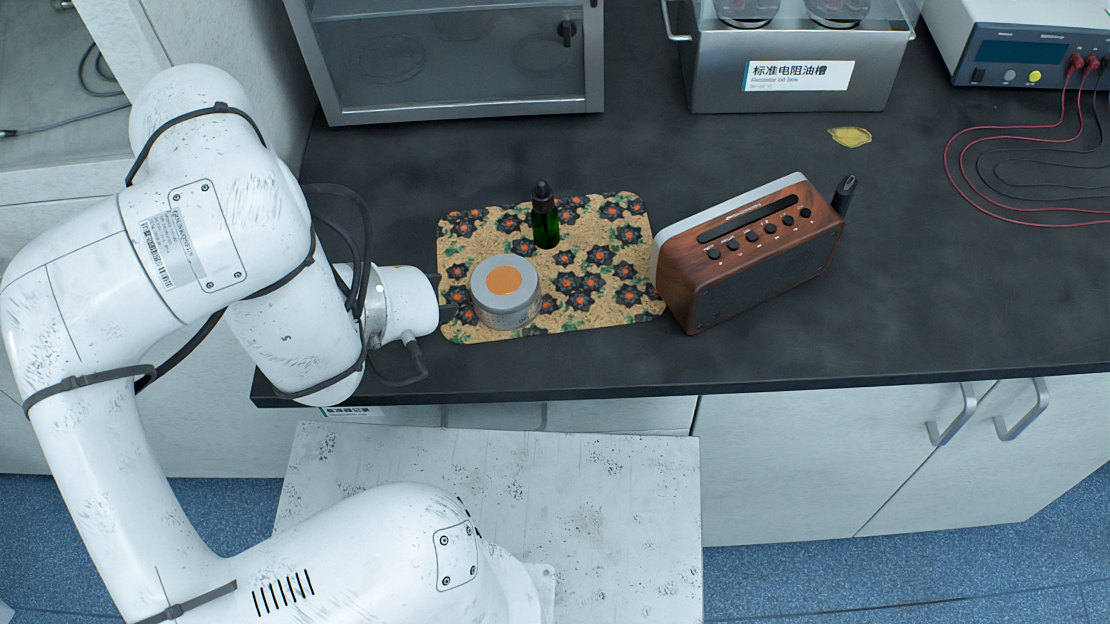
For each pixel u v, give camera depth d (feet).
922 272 2.616
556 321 2.540
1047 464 3.548
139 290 1.163
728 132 3.001
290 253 1.283
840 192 2.397
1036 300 2.539
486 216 2.790
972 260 2.638
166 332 1.255
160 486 1.194
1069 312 2.508
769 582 4.591
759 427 2.987
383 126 3.078
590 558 2.048
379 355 2.498
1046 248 2.660
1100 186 2.812
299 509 2.139
